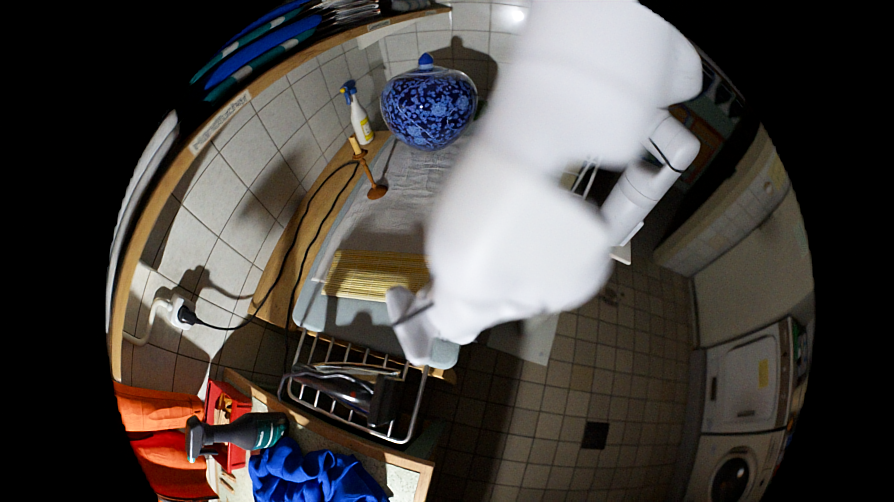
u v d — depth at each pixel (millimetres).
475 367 1313
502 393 1267
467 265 101
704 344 1162
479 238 90
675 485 932
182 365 301
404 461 398
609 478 1071
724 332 971
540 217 82
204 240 333
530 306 171
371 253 518
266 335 623
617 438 1151
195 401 286
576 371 1291
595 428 1177
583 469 1107
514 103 66
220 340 435
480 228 88
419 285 492
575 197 113
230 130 275
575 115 57
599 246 97
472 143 92
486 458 1157
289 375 320
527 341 1340
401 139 558
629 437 1145
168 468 128
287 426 400
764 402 466
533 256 97
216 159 280
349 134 740
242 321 513
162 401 178
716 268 1100
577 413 1216
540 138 65
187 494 144
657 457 1077
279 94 351
